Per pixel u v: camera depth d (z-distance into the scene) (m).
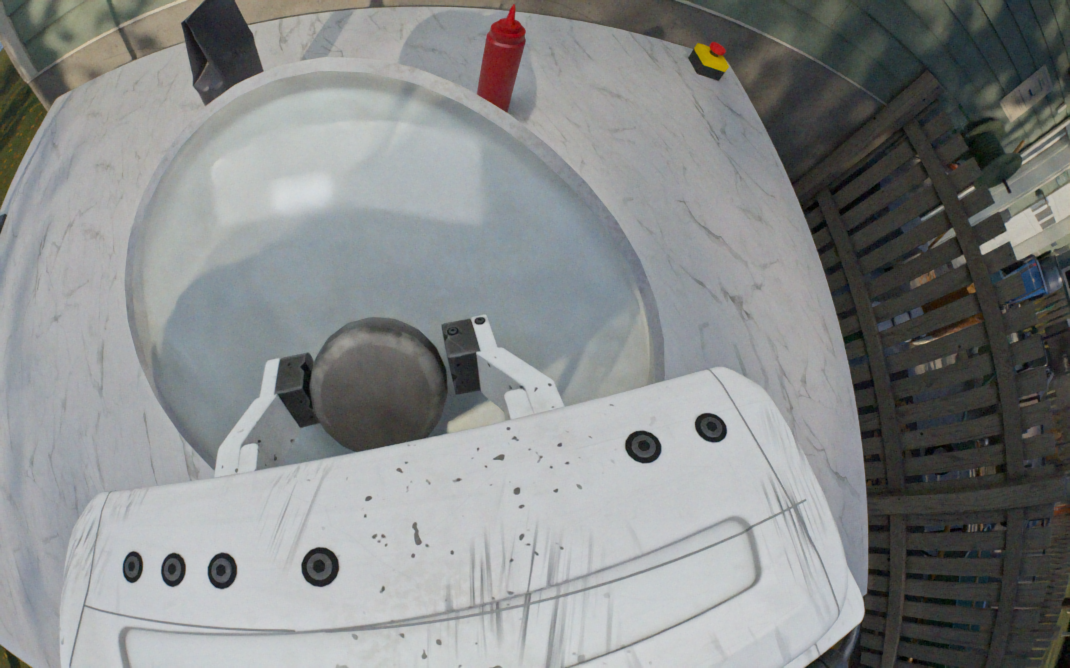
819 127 1.392
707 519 0.074
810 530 0.070
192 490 0.073
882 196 1.409
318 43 0.581
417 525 0.073
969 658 0.706
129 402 0.375
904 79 0.973
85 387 0.356
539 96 0.635
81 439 0.337
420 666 0.057
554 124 0.622
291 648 0.056
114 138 0.443
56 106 0.409
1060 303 2.542
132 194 0.435
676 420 0.091
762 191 0.701
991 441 2.294
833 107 1.250
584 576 0.069
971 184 1.584
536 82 0.645
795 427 0.575
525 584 0.066
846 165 1.514
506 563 0.069
